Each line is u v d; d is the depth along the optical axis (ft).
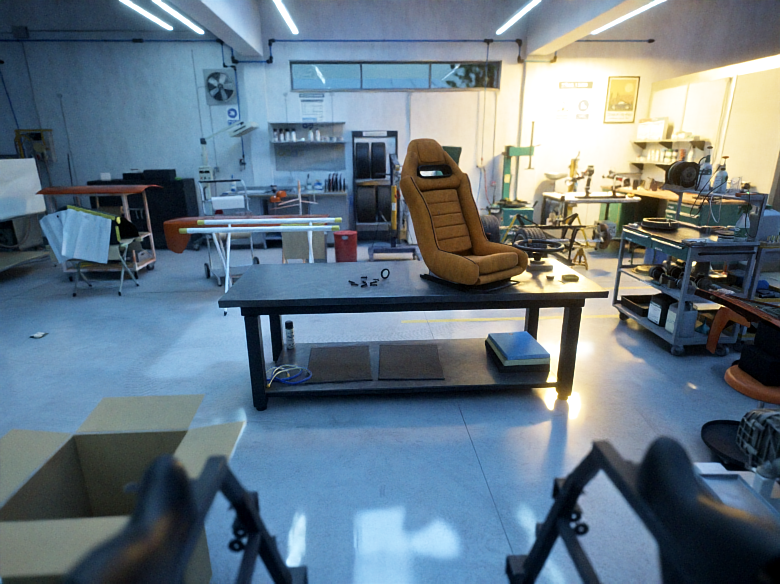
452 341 11.833
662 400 9.884
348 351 11.274
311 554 6.235
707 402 9.791
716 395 10.058
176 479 2.703
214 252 24.258
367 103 25.182
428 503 7.103
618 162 26.810
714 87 21.150
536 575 4.042
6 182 18.749
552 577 5.870
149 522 2.468
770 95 18.262
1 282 19.158
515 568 4.114
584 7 18.261
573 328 9.418
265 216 17.074
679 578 2.554
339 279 9.966
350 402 9.925
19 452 4.865
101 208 19.839
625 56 25.142
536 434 8.767
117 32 23.583
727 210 19.184
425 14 24.052
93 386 10.700
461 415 9.408
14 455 4.815
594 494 7.252
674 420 9.167
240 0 19.863
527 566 4.063
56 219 16.200
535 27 23.412
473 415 9.403
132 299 16.837
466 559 6.137
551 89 25.449
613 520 6.748
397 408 9.681
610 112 25.939
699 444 8.430
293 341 11.459
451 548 6.306
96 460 5.365
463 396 10.118
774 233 11.447
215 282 18.858
